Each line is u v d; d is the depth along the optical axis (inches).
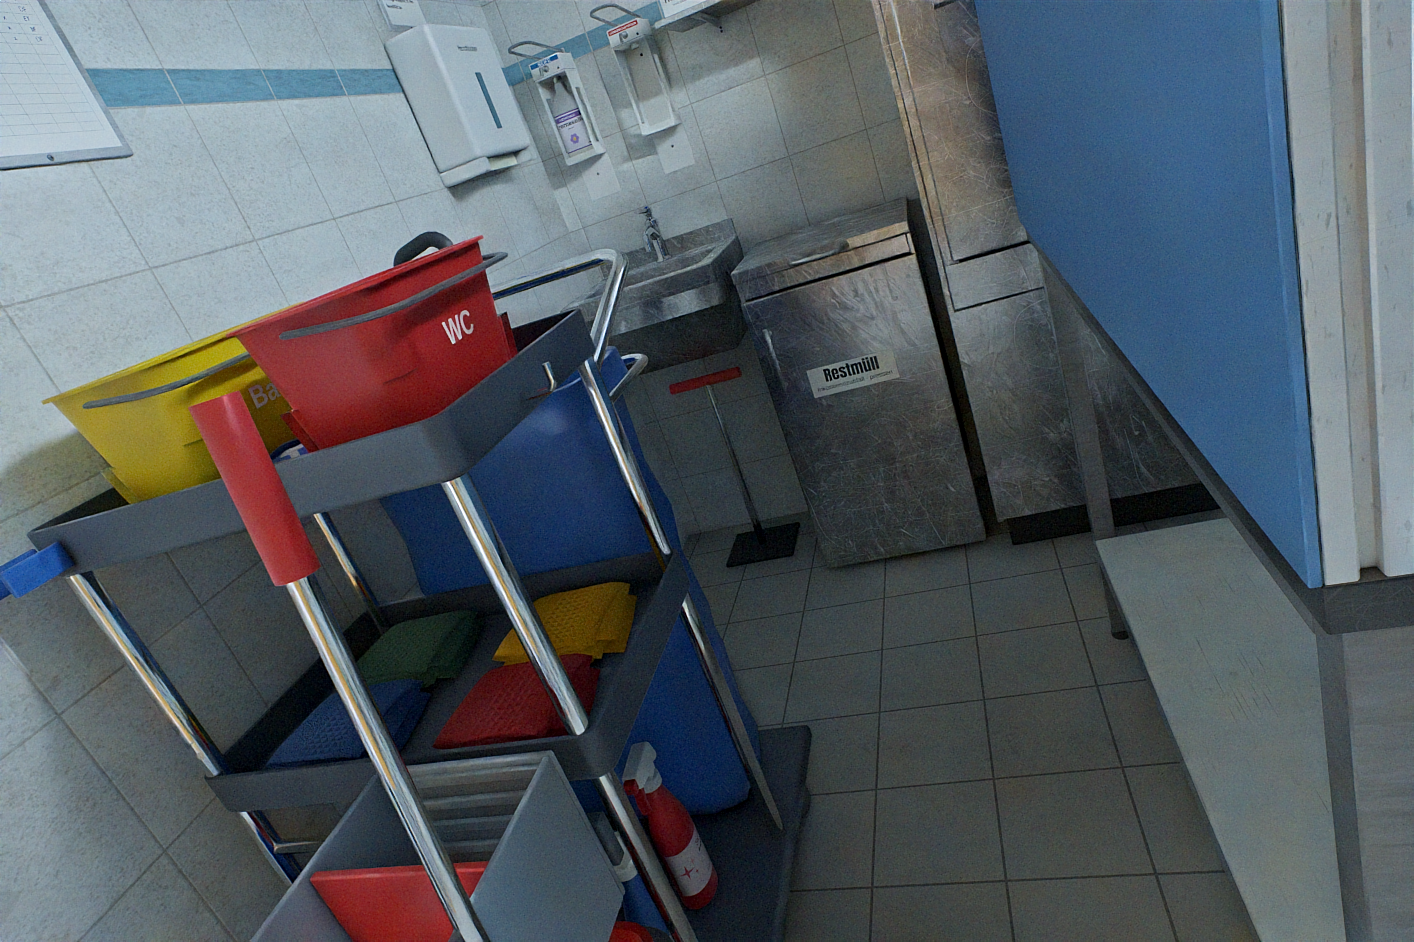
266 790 36.19
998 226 64.30
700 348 84.22
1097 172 25.77
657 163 86.28
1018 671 63.00
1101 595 67.65
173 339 42.80
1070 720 56.91
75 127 40.11
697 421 98.06
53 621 34.67
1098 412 69.37
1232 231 15.23
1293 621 46.07
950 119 61.84
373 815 31.66
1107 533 58.86
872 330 73.00
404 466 26.88
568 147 84.63
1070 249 34.83
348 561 46.85
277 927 26.96
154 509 30.24
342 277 55.79
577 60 83.60
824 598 81.43
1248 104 13.22
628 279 88.20
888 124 79.90
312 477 27.93
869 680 68.02
